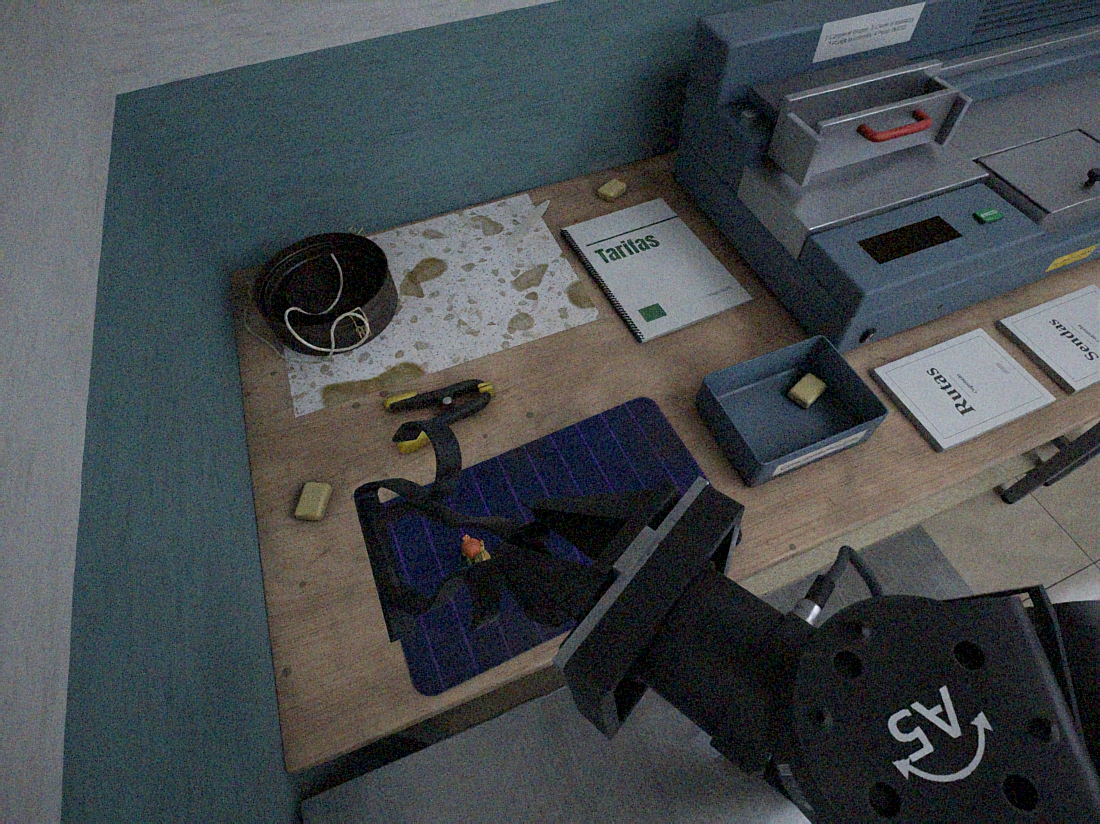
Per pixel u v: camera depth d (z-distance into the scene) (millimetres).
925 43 991
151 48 754
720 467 792
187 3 733
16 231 465
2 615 331
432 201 1097
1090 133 946
